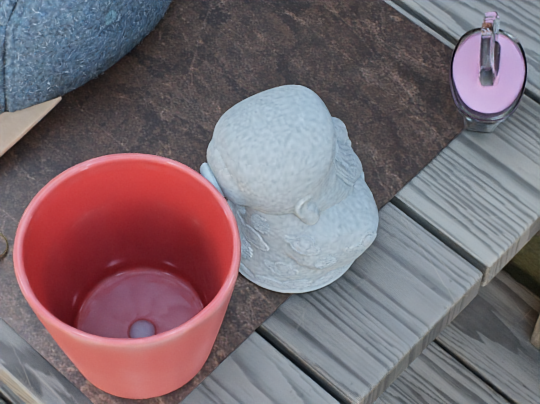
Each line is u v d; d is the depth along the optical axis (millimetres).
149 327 770
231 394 763
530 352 1452
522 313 1475
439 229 818
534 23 895
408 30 890
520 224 819
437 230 819
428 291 797
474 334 1462
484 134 851
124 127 850
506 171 838
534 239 1454
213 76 870
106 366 703
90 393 762
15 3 794
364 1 901
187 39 885
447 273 803
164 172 727
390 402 1423
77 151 841
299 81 869
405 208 829
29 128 831
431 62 877
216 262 739
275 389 765
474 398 1426
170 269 788
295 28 890
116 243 773
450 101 862
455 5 902
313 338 781
